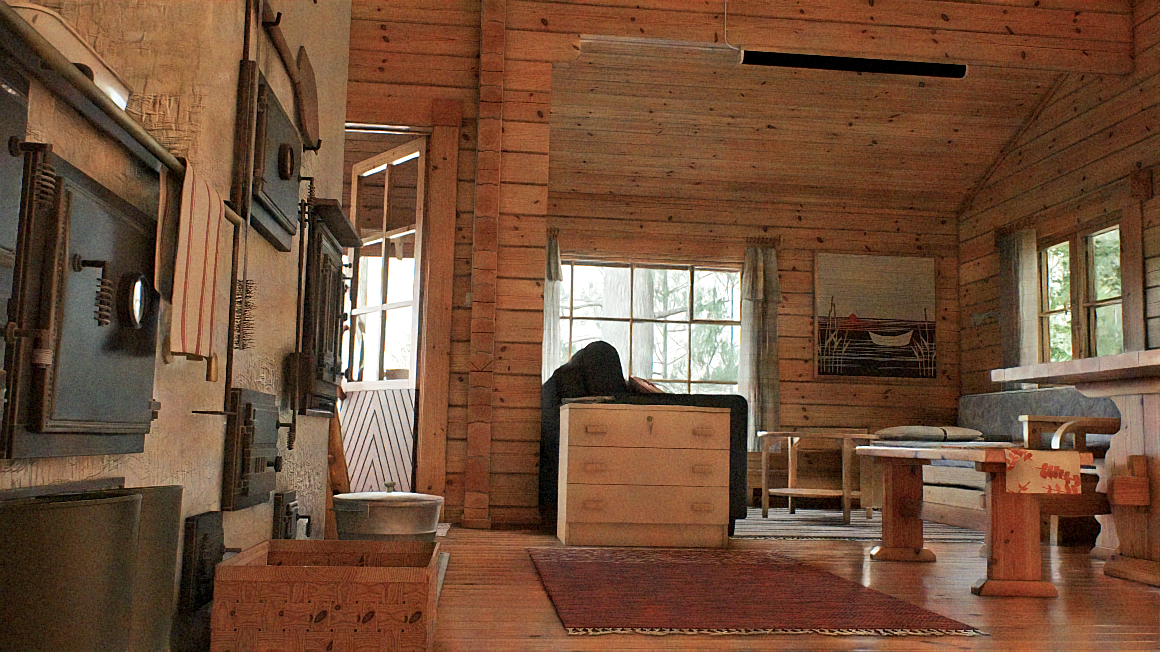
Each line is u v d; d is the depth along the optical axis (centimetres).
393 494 244.7
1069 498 380.5
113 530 79.9
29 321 107.9
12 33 92.0
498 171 475.6
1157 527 318.5
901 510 372.7
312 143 274.0
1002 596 287.0
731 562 346.4
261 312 232.4
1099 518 392.9
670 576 306.5
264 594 163.2
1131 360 292.4
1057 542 443.3
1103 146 569.9
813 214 731.2
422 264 504.3
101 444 129.7
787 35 525.8
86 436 124.7
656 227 717.7
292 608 163.4
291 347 269.8
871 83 616.8
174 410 168.4
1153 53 529.7
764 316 707.4
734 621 232.0
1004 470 290.8
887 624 233.2
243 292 193.3
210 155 184.9
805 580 305.3
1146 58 535.2
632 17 517.8
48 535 76.7
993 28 538.8
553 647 201.1
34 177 108.4
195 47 181.3
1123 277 548.8
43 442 112.4
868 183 708.9
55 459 122.0
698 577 305.9
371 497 238.8
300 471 290.3
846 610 251.5
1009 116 646.6
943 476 558.2
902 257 732.4
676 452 399.4
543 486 545.7
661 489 397.2
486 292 468.9
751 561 350.9
